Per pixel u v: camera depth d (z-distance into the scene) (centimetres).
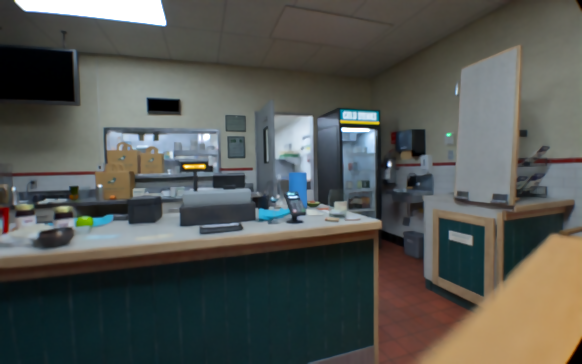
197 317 118.0
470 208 202.5
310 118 414.3
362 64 377.2
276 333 129.7
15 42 281.6
